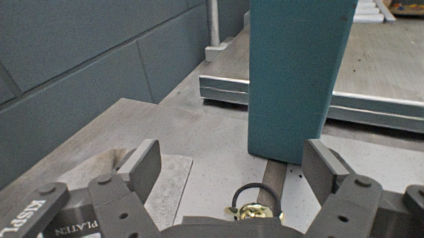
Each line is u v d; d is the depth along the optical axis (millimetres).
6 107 270
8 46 262
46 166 297
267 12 183
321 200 104
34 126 302
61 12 309
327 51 184
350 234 57
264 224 69
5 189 271
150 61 502
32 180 279
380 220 81
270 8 181
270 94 227
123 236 57
